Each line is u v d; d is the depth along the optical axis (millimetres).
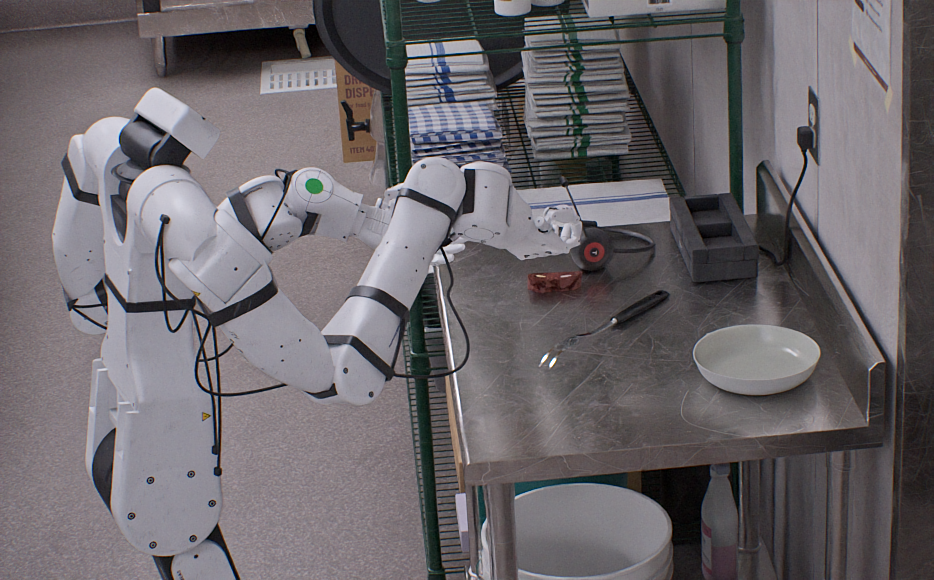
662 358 3261
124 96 7463
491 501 3056
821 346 3265
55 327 5687
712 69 4366
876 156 3017
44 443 5070
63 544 4624
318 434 5040
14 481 4901
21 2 8274
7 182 6740
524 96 5147
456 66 4730
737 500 3942
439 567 4063
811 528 3707
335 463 4904
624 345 3311
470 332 3387
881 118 2966
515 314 3439
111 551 4587
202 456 2999
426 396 3917
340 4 5113
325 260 6000
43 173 6795
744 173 4103
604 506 3497
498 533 3077
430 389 5225
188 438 2980
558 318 3416
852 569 3398
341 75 5857
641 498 3446
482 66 4727
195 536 3040
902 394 2962
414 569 4457
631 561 3506
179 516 3018
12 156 6964
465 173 3019
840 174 3262
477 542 3911
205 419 2981
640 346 3304
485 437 3060
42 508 4777
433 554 4048
